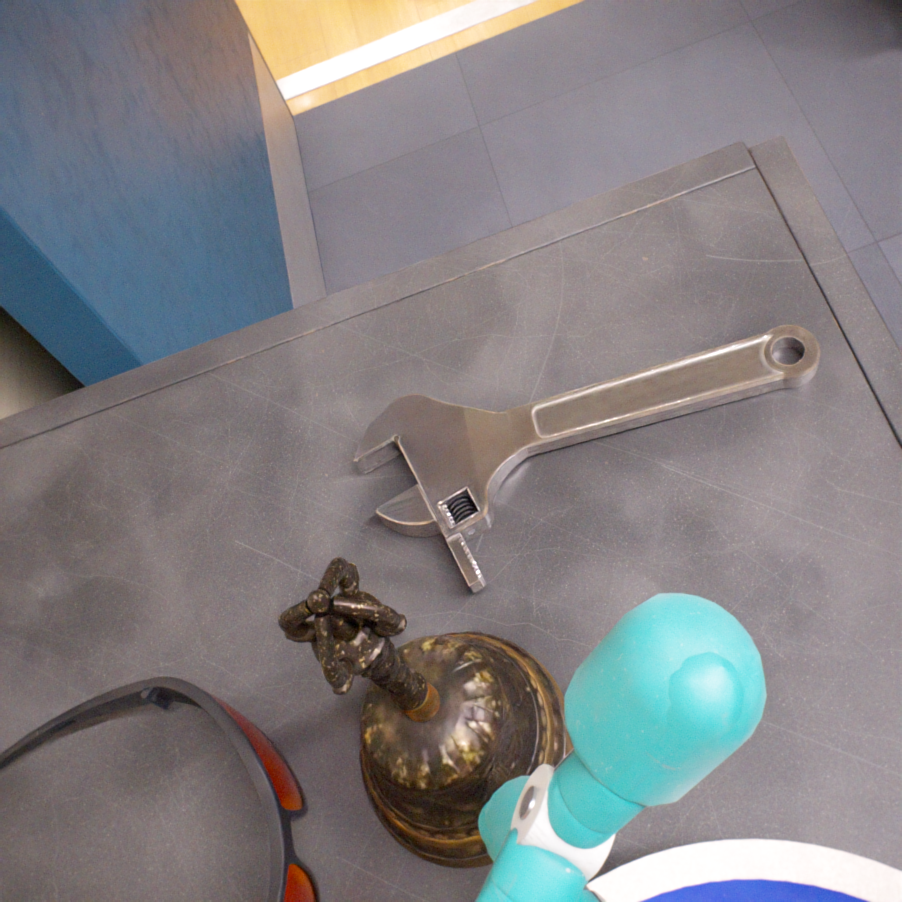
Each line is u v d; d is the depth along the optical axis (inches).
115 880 15.33
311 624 10.48
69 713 15.75
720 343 16.88
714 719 5.20
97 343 30.81
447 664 13.07
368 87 74.92
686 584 15.16
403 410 17.25
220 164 49.42
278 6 82.06
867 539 14.78
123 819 15.74
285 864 13.26
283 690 16.04
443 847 13.74
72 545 18.39
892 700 13.71
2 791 16.49
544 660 15.19
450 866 14.08
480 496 16.14
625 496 16.06
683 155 64.48
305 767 15.38
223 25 60.38
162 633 17.08
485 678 13.00
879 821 13.10
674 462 16.11
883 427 15.50
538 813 6.12
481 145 69.35
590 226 18.69
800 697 14.03
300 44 79.17
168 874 15.17
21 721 17.00
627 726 5.46
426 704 12.43
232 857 15.04
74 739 16.59
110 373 32.06
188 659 16.73
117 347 31.16
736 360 16.32
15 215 26.59
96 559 18.11
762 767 13.75
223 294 43.07
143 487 18.58
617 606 15.28
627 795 5.68
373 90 74.63
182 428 18.97
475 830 13.46
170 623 17.12
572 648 15.16
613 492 16.15
